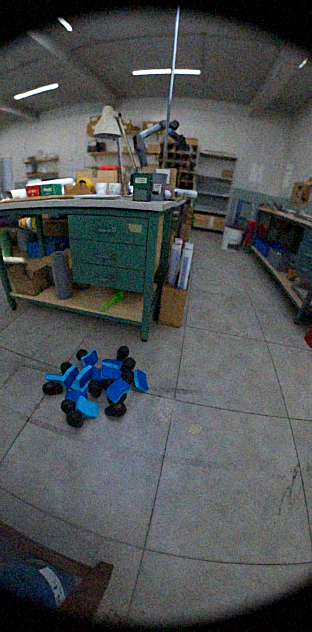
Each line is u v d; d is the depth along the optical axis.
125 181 1.493
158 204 0.764
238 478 0.614
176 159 3.651
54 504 0.504
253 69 1.810
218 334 1.340
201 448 0.719
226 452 0.703
